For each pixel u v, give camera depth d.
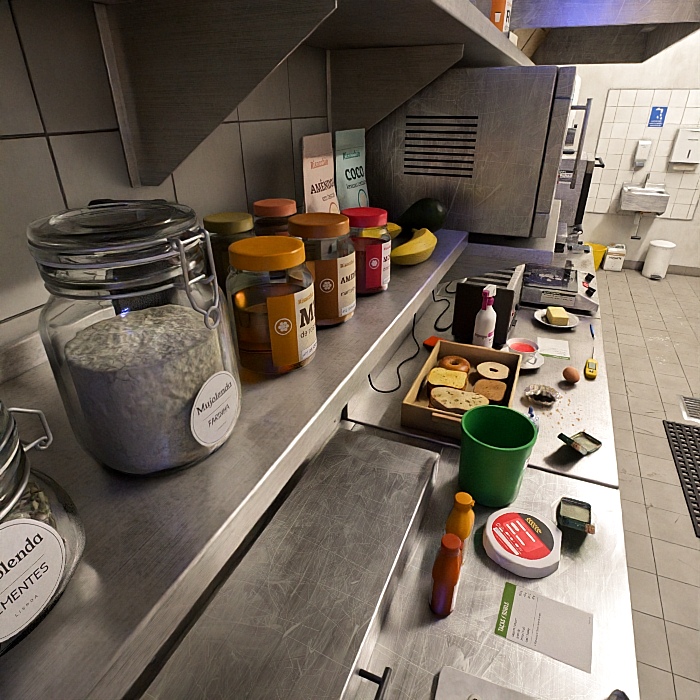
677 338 3.683
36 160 0.416
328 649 0.650
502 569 0.862
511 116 0.831
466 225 0.948
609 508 0.989
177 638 0.748
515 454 0.914
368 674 0.658
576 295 1.889
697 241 4.849
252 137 0.698
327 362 0.447
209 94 0.442
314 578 0.749
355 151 0.853
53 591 0.222
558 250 2.352
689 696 1.450
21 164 0.405
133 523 0.276
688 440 2.552
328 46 0.806
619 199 4.924
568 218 2.839
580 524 0.894
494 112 0.839
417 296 0.608
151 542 0.264
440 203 0.840
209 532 0.270
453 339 1.701
